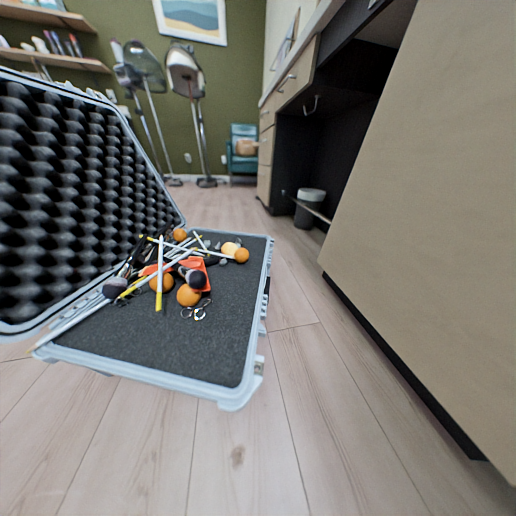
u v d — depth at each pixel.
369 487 0.222
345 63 0.486
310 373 0.339
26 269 0.235
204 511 0.202
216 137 2.440
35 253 0.244
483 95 0.177
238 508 0.205
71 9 1.555
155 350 0.234
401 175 0.267
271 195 1.129
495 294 0.180
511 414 0.176
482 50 0.176
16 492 0.208
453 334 0.218
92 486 0.214
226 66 2.003
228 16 1.772
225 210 1.339
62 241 0.280
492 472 0.238
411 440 0.262
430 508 0.211
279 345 0.387
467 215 0.197
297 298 0.521
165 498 0.209
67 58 1.604
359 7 0.320
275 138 0.912
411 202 0.256
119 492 0.211
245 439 0.256
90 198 0.325
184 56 1.374
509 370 0.175
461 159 0.198
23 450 0.237
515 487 0.227
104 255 0.339
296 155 0.995
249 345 0.240
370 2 0.292
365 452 0.249
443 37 0.205
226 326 0.272
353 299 0.400
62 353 0.217
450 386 0.226
